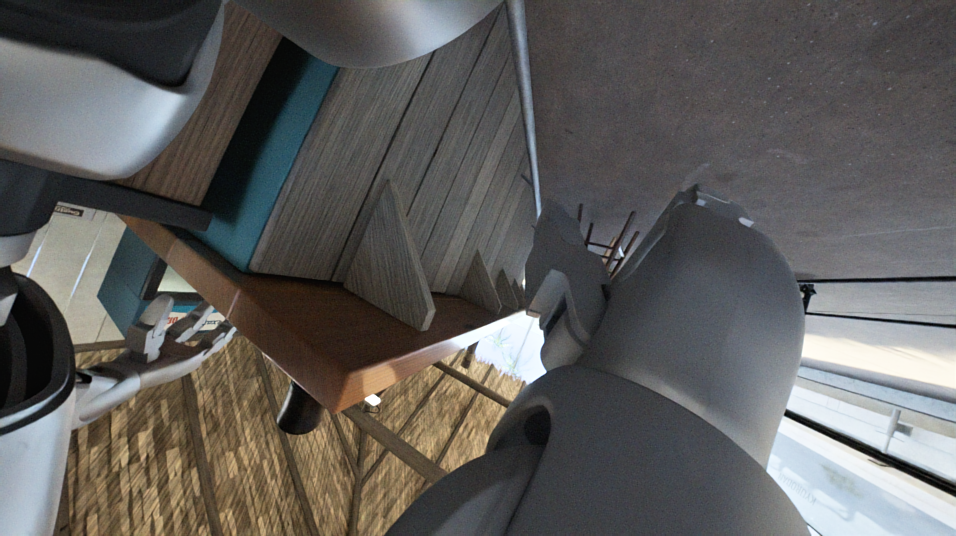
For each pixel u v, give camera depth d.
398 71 0.425
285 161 0.346
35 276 1.384
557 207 0.132
